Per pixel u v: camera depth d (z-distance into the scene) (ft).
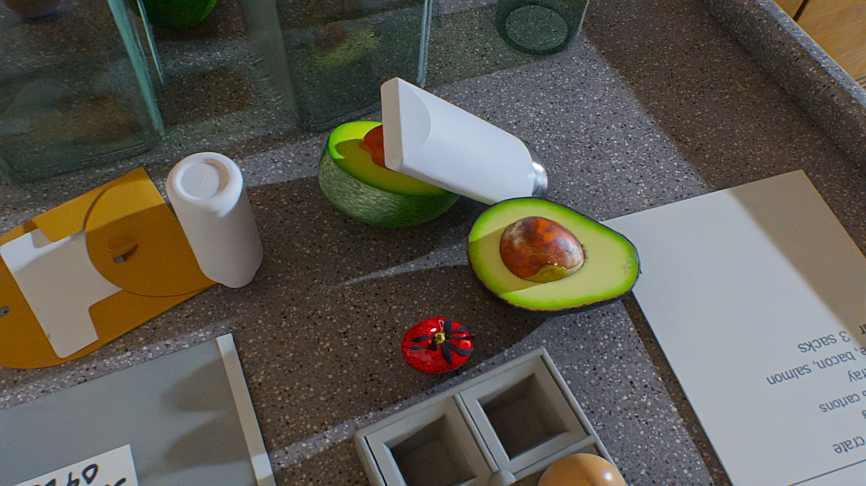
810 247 1.534
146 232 1.479
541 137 1.660
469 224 1.534
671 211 1.564
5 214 1.497
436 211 1.411
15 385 1.321
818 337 1.431
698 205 1.575
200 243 1.255
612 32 1.837
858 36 4.145
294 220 1.520
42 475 1.235
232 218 1.218
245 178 1.567
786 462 1.305
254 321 1.402
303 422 1.309
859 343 1.428
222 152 1.599
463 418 1.238
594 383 1.370
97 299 1.407
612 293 1.336
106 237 1.467
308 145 1.619
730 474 1.290
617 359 1.396
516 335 1.412
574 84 1.745
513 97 1.716
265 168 1.583
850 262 1.520
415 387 1.350
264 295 1.431
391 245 1.500
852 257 1.526
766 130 1.698
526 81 1.743
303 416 1.314
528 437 1.293
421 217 1.404
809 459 1.310
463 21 1.834
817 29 3.857
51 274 1.429
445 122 1.271
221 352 1.360
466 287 1.459
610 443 1.315
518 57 1.781
